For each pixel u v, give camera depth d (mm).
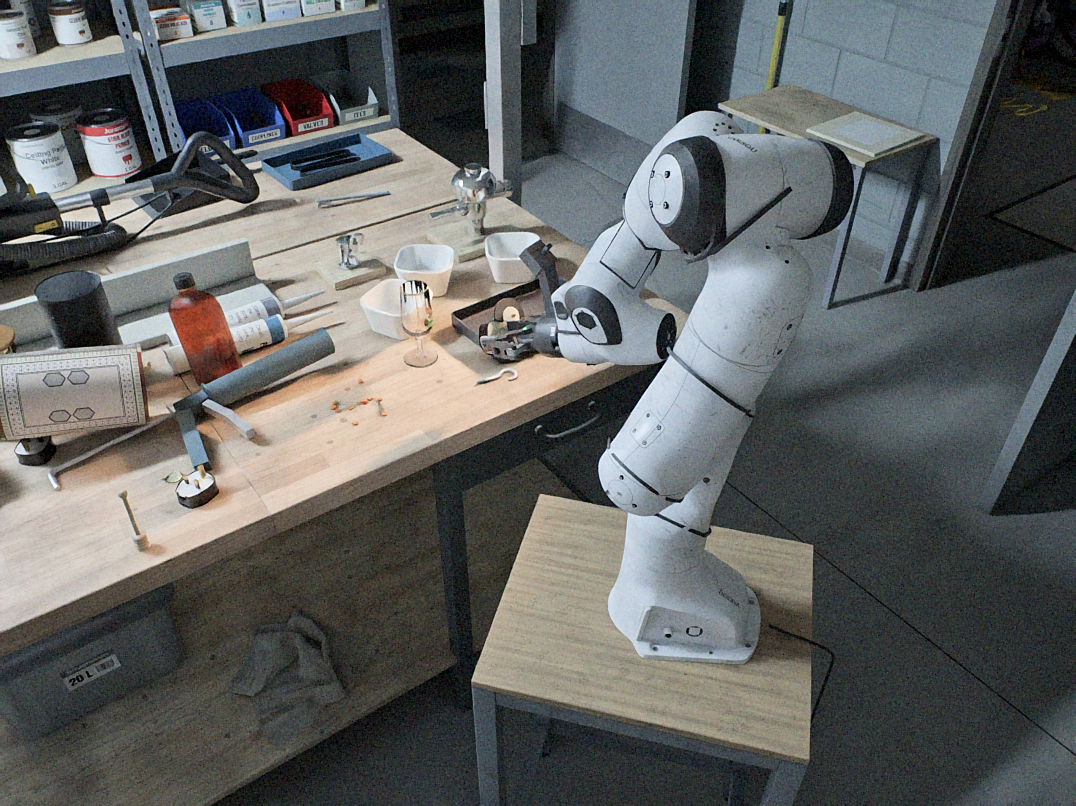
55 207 1810
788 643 1248
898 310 3436
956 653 2182
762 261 853
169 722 1793
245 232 2000
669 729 1148
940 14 3058
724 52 3912
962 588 2344
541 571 1350
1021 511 2572
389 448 1417
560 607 1296
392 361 1606
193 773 1708
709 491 1119
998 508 2581
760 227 861
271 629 1975
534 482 2357
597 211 4105
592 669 1212
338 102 3674
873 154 3062
